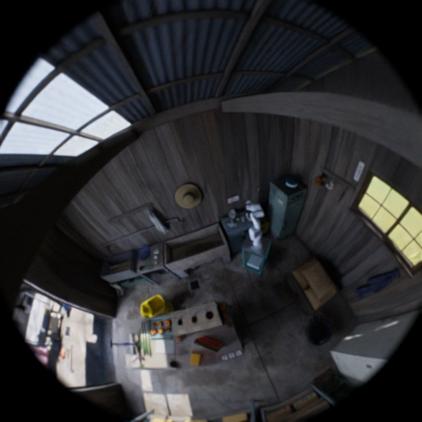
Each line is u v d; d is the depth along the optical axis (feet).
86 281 5.683
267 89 4.248
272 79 3.423
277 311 5.697
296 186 6.545
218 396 2.674
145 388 2.841
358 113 0.740
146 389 2.799
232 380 3.339
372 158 2.445
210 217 7.911
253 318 5.757
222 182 6.605
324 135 4.106
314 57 1.706
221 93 4.130
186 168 5.617
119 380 2.895
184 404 2.286
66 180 1.004
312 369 2.657
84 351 3.826
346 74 1.772
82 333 4.949
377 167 2.360
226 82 3.384
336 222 5.001
